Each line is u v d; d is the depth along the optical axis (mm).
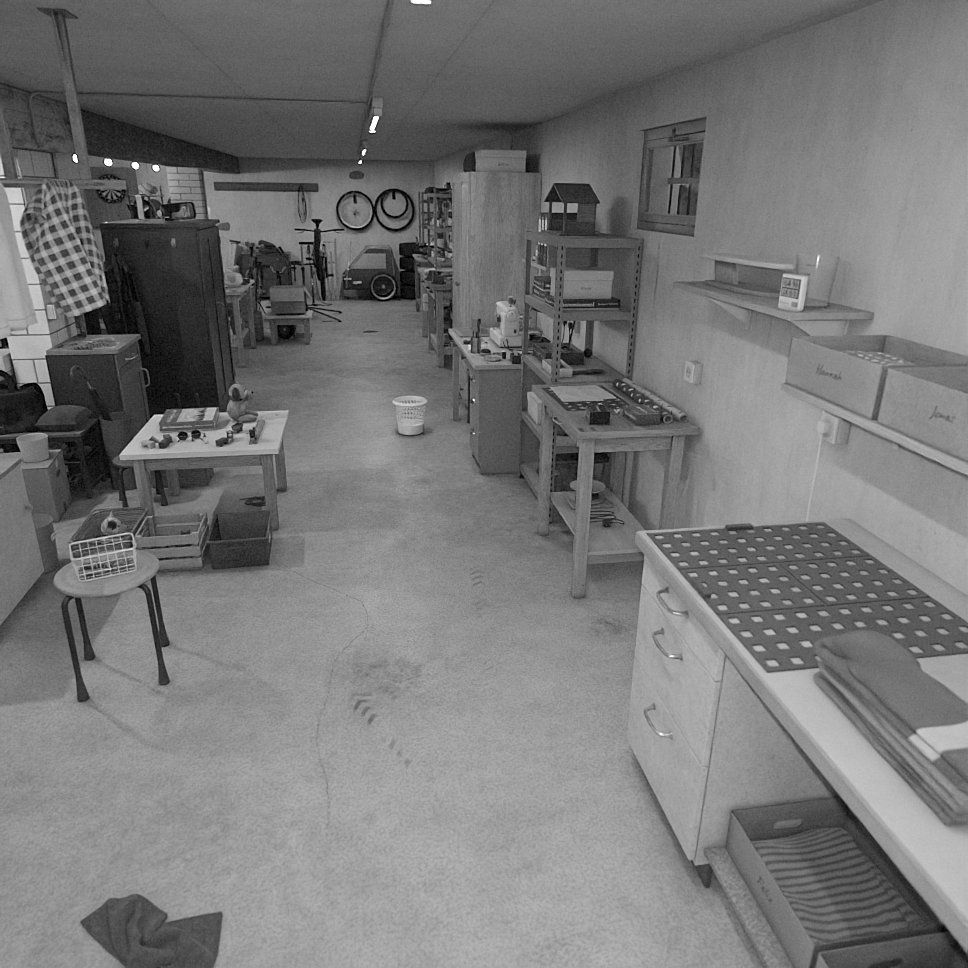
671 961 1874
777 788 1982
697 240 3264
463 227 6113
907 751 1278
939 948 1668
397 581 3684
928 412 1585
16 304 1743
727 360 3052
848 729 1402
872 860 1950
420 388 7312
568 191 4121
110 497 4637
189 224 5556
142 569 2819
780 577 1959
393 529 4250
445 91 4057
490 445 5036
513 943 1913
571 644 3187
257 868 2115
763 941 1765
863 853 1931
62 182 2138
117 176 12321
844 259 2294
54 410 4503
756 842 1941
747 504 2949
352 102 4530
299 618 3354
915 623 1747
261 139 8104
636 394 3672
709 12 2233
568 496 4079
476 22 2406
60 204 2057
